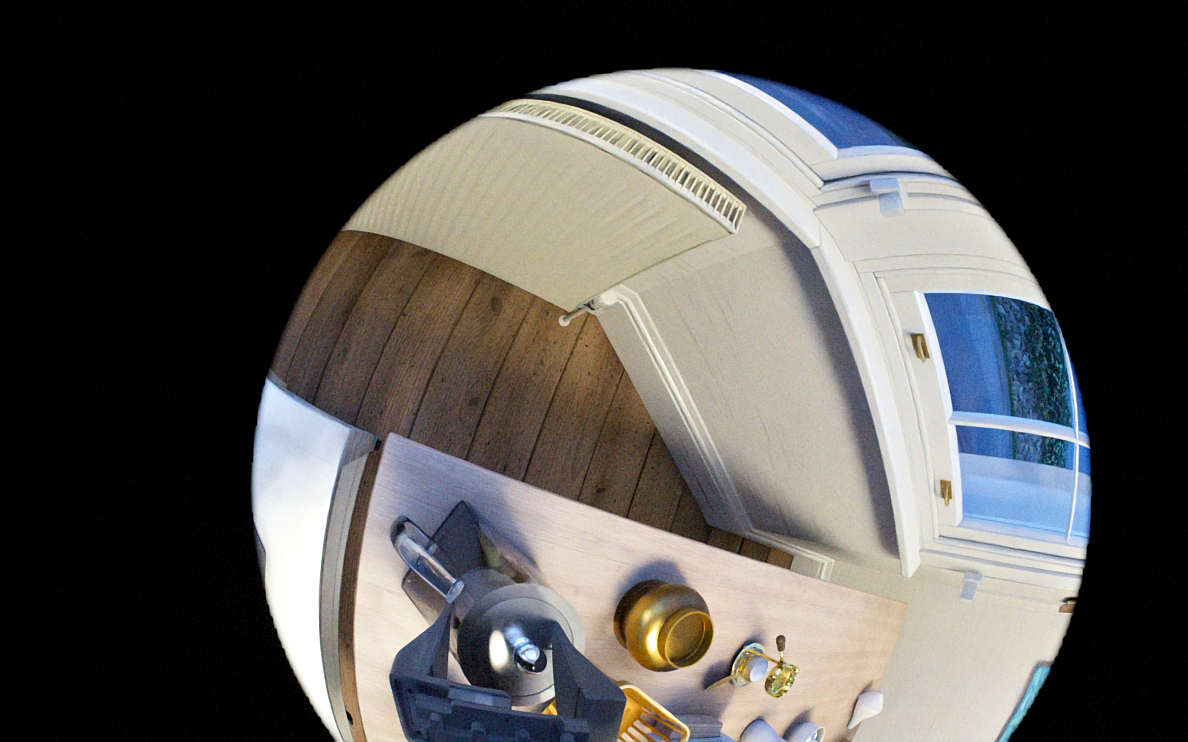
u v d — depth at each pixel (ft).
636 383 4.227
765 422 3.433
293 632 0.706
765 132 1.306
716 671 1.842
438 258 2.862
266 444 0.634
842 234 1.843
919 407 2.294
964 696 3.444
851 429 2.831
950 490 2.491
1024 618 3.131
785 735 2.329
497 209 1.887
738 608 1.873
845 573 5.504
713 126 1.343
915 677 4.149
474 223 2.048
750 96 1.067
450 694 0.479
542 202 1.808
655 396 4.148
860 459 2.936
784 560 6.049
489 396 3.452
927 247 1.509
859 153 1.267
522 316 3.498
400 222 1.904
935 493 2.599
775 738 1.953
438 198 1.703
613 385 4.155
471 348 3.255
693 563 1.682
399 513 1.014
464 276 3.071
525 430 3.671
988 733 2.742
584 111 1.167
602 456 4.171
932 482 2.543
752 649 1.930
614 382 4.158
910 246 1.590
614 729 0.613
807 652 2.301
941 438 2.340
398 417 2.930
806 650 2.290
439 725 0.435
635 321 3.601
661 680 1.651
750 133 1.336
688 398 3.891
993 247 1.097
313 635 0.787
